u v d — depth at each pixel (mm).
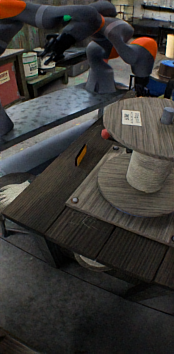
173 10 6201
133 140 400
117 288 1102
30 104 1421
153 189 576
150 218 571
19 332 916
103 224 584
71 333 915
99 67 1389
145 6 6586
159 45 6126
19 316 988
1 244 1334
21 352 545
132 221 568
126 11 6554
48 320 973
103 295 1076
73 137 1760
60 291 1103
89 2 2921
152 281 465
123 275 989
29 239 1363
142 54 803
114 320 960
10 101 2340
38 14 758
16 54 1978
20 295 1084
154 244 530
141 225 557
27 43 2804
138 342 850
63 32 777
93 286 1120
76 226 583
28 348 558
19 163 1550
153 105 507
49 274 1184
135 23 6936
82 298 1068
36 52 2667
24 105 1414
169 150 377
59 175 727
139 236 551
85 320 970
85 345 860
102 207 606
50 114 1305
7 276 1171
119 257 510
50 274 1184
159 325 911
